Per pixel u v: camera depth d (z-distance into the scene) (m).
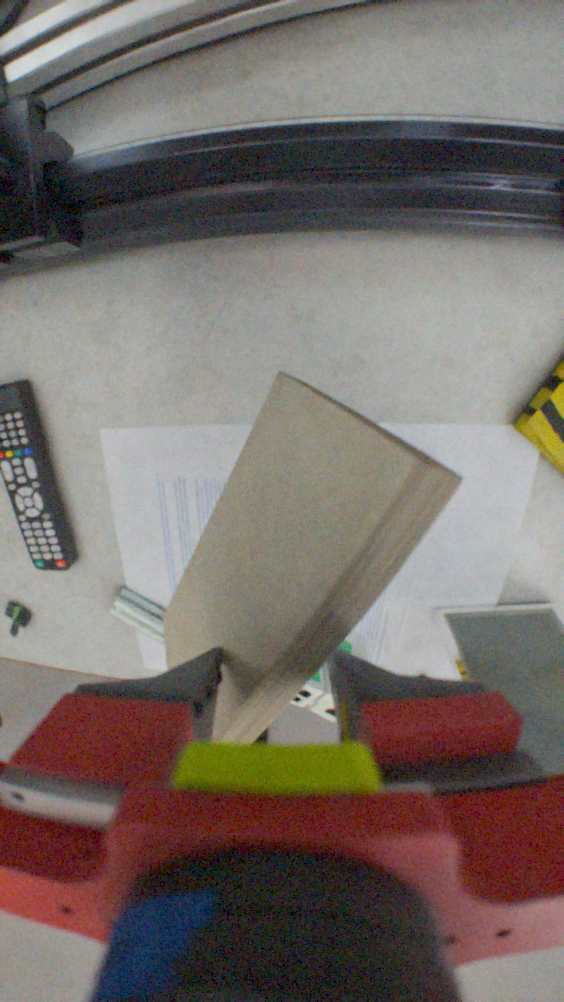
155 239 0.216
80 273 0.268
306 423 0.138
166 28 0.171
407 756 0.072
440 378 0.256
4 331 0.295
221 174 0.169
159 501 0.331
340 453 0.115
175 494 0.326
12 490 0.329
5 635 0.445
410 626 0.340
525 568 0.298
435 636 0.340
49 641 0.432
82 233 0.208
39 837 0.059
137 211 0.194
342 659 0.122
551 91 0.166
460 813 0.057
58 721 0.082
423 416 0.268
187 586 0.213
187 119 0.215
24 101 0.143
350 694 0.094
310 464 0.129
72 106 0.219
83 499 0.344
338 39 0.180
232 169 0.165
